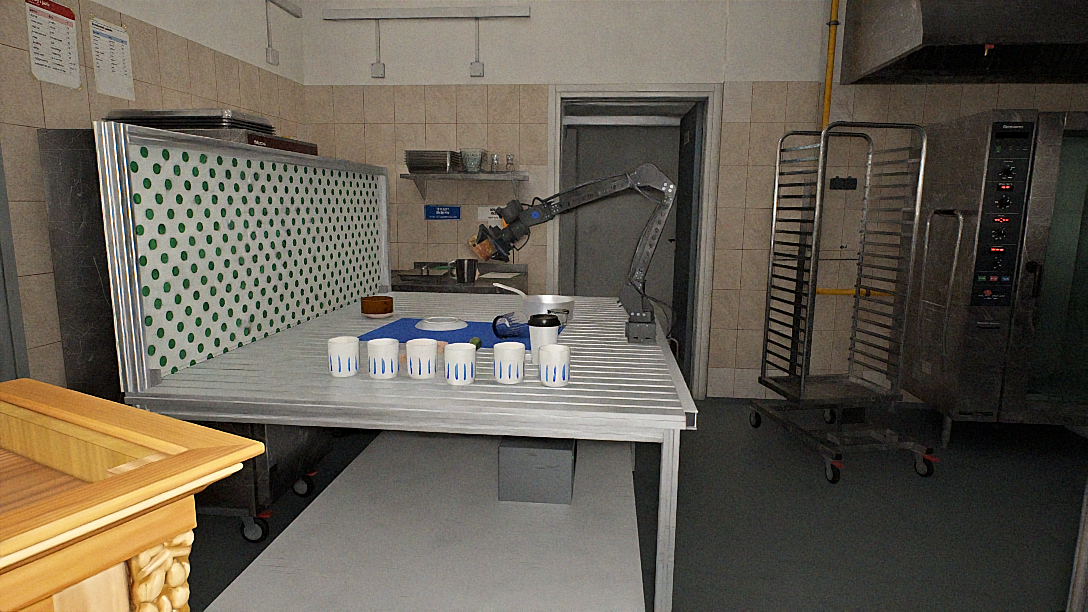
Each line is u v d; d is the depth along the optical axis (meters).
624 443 2.925
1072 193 3.636
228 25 3.388
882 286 4.102
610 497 2.384
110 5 2.586
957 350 3.331
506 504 2.319
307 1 4.162
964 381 3.315
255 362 1.732
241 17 3.506
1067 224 3.666
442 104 4.183
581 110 5.934
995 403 3.318
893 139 3.952
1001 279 3.213
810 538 2.543
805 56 3.880
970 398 3.326
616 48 4.025
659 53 4.005
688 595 2.162
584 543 2.058
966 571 2.325
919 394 3.715
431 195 4.288
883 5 3.319
